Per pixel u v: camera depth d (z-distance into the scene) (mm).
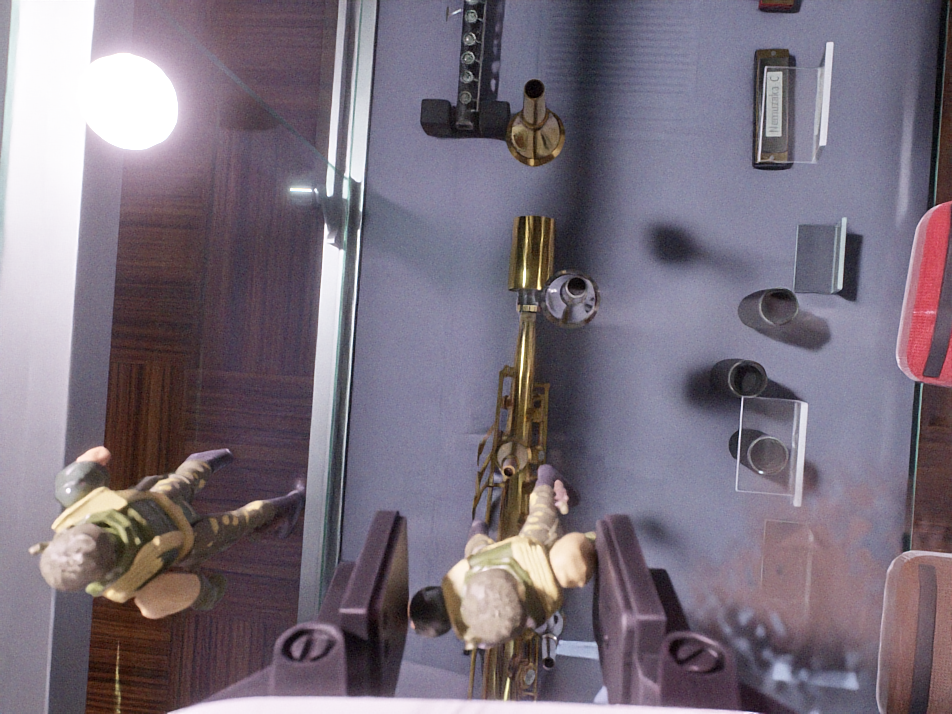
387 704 86
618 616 128
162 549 163
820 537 221
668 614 134
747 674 223
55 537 149
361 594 128
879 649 219
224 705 87
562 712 84
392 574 140
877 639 219
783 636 222
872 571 219
